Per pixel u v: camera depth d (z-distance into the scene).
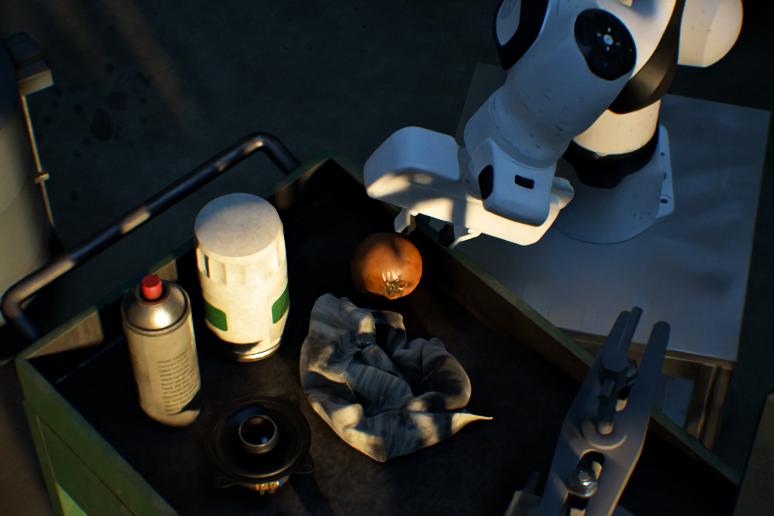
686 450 1.676
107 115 3.157
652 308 2.038
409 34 3.294
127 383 1.788
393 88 3.201
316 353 1.750
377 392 1.738
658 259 2.086
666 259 2.086
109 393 1.780
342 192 1.936
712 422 2.088
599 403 1.428
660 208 2.125
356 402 1.762
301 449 1.680
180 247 1.829
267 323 1.767
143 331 1.625
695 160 2.190
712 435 2.107
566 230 2.107
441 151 1.681
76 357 1.796
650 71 1.664
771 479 0.963
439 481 1.712
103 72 3.229
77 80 3.215
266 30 3.301
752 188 2.160
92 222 2.993
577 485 1.407
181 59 3.251
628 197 2.064
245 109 3.166
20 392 2.763
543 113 1.587
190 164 3.079
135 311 1.625
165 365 1.664
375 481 1.712
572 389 1.779
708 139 2.213
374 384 1.737
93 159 3.087
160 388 1.691
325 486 1.708
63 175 3.063
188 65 3.240
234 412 1.707
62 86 3.205
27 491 2.645
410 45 3.274
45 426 1.775
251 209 1.713
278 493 1.703
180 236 2.972
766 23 3.314
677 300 2.046
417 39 3.285
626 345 1.408
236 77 3.220
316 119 3.150
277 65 3.240
